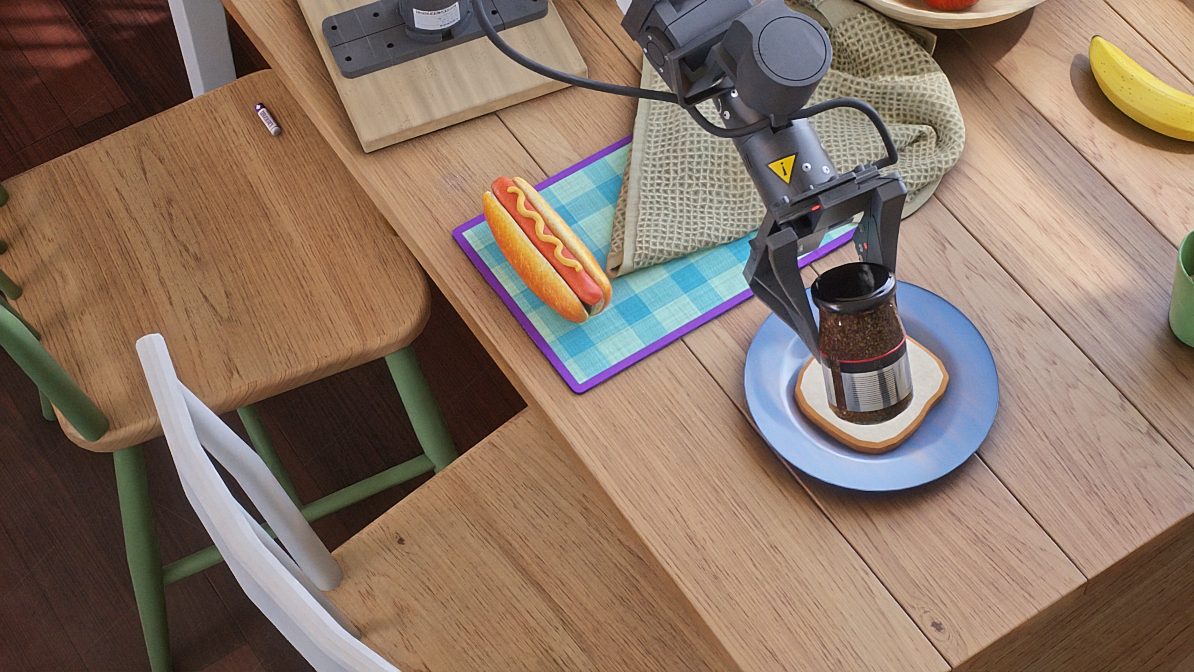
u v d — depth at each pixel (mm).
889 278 1581
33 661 2547
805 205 1563
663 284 1899
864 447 1793
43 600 2590
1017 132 1989
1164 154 1972
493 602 2073
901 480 1771
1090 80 2021
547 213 1887
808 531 1767
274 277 2285
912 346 1842
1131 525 1766
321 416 2723
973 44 2047
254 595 1669
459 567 2094
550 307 1887
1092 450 1804
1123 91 1975
